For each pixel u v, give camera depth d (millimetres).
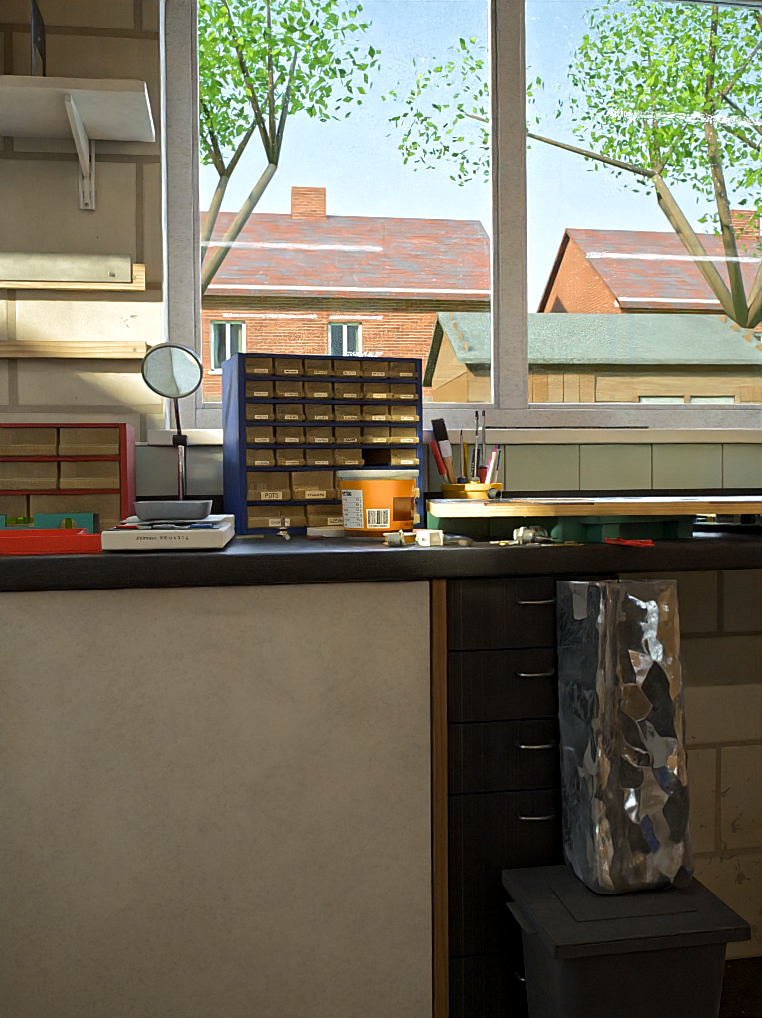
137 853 1182
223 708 1194
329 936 1224
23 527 1430
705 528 1581
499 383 2019
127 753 1176
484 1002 1260
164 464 1733
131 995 1186
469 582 1239
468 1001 1257
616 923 1069
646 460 1881
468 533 1482
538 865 1266
